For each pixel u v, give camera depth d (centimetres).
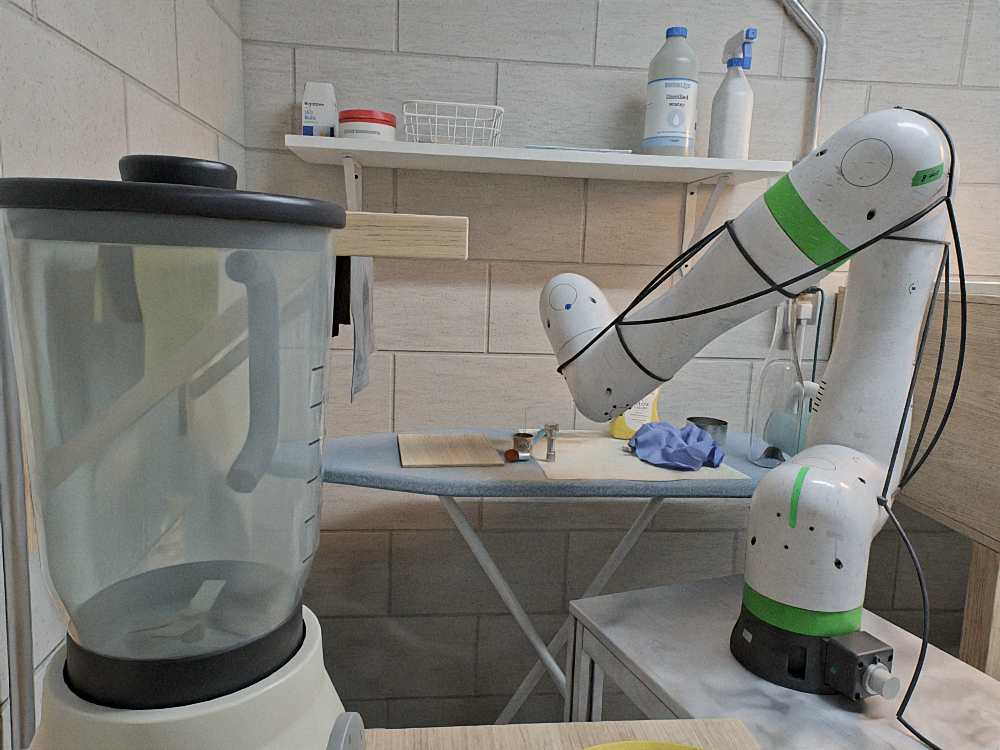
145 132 96.2
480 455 126.7
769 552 87.0
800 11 153.9
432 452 127.5
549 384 163.4
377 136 134.3
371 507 163.2
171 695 33.2
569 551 170.1
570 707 106.5
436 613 168.8
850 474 88.3
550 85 153.4
